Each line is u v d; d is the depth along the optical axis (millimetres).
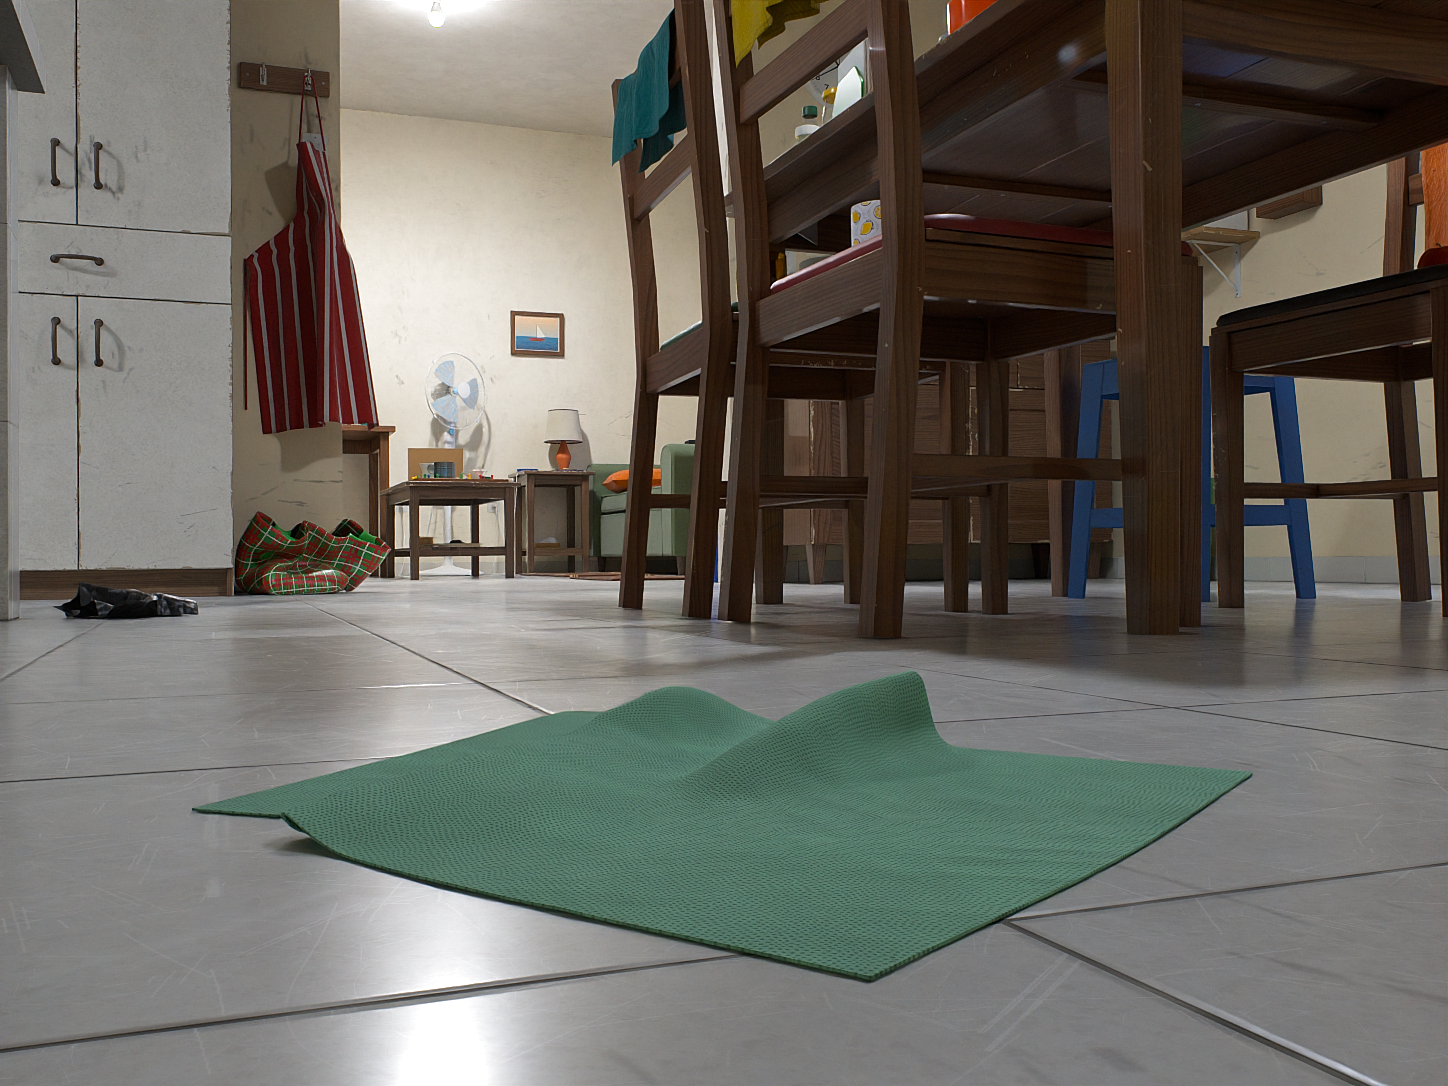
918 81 1762
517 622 1798
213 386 3252
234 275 3652
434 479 5596
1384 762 543
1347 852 382
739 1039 240
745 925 309
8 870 377
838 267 1523
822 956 284
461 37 6044
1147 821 423
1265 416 3718
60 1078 225
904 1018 249
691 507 1873
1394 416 2187
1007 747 596
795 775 488
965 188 2217
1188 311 1534
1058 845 389
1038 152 2081
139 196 3198
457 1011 256
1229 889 342
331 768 556
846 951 288
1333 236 3490
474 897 342
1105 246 1600
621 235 7515
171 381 3218
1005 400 1891
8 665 1135
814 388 2328
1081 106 1868
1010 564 4542
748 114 1707
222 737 657
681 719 620
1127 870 363
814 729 524
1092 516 2470
